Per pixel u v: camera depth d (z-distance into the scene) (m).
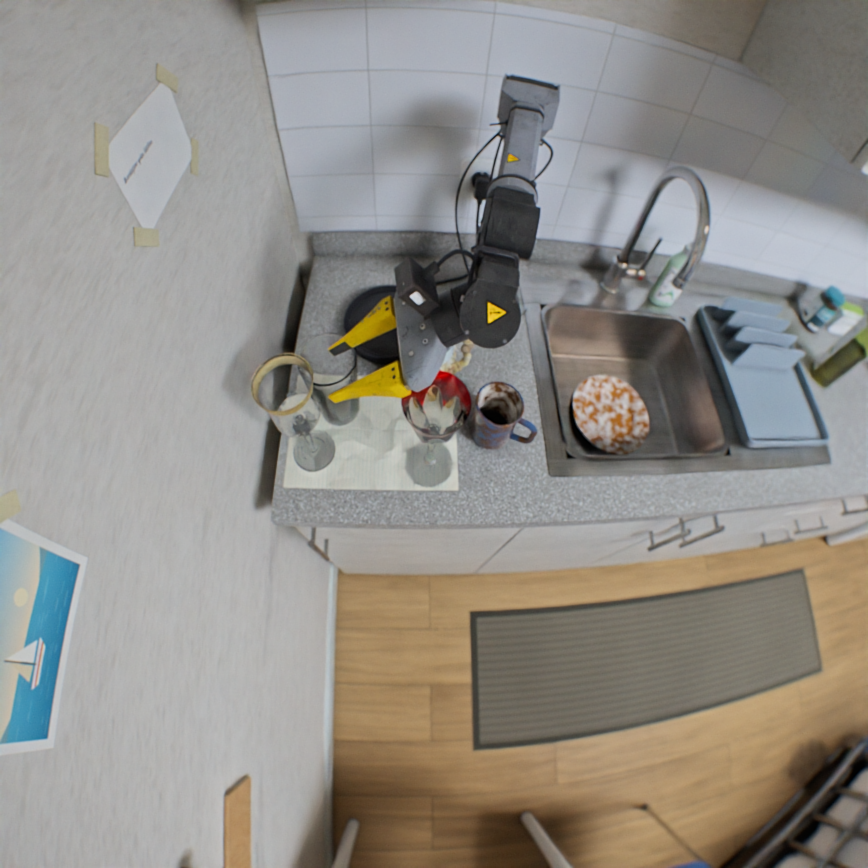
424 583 1.459
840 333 0.927
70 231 0.250
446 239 0.879
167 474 0.421
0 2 0.137
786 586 1.454
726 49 0.483
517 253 0.402
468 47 0.535
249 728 0.586
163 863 0.289
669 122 0.615
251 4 0.457
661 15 0.460
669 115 0.603
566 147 0.686
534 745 1.213
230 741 0.508
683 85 0.549
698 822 1.053
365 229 0.864
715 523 0.771
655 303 0.897
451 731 1.232
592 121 0.635
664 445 0.909
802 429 0.759
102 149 0.265
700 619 1.403
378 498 0.671
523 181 0.394
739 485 0.706
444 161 0.724
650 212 0.714
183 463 0.458
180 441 0.451
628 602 1.439
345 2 0.468
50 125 0.206
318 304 0.845
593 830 1.068
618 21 0.481
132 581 0.342
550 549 1.015
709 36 0.471
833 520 1.120
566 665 1.335
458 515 0.665
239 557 0.621
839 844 0.738
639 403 0.936
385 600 1.425
